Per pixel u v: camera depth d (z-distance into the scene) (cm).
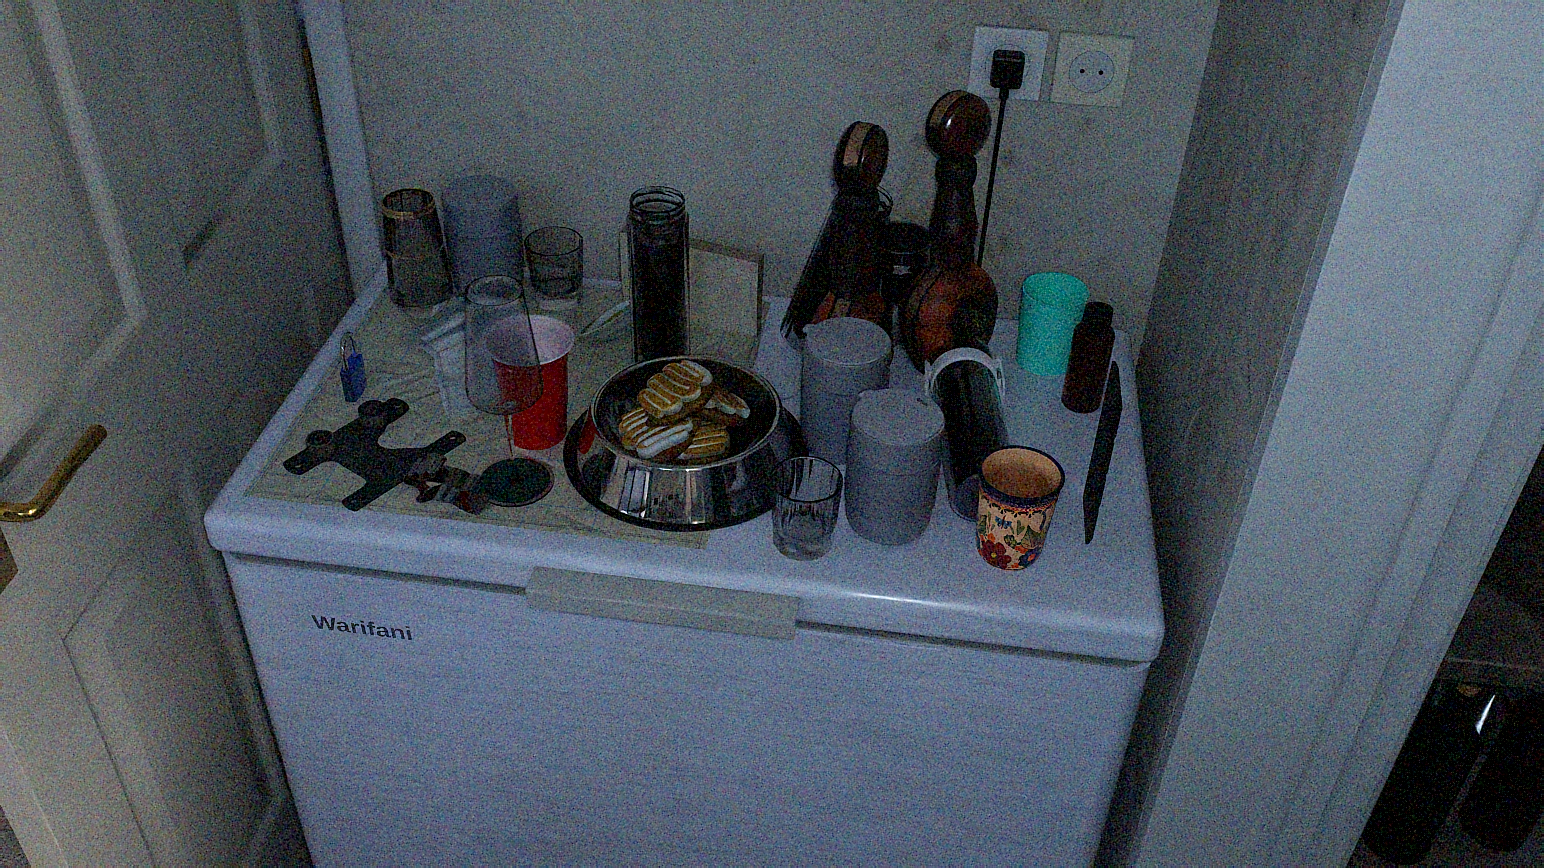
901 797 149.1
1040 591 132.3
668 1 161.2
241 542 139.2
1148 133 162.6
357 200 182.1
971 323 152.9
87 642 135.3
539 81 169.7
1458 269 101.5
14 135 116.7
